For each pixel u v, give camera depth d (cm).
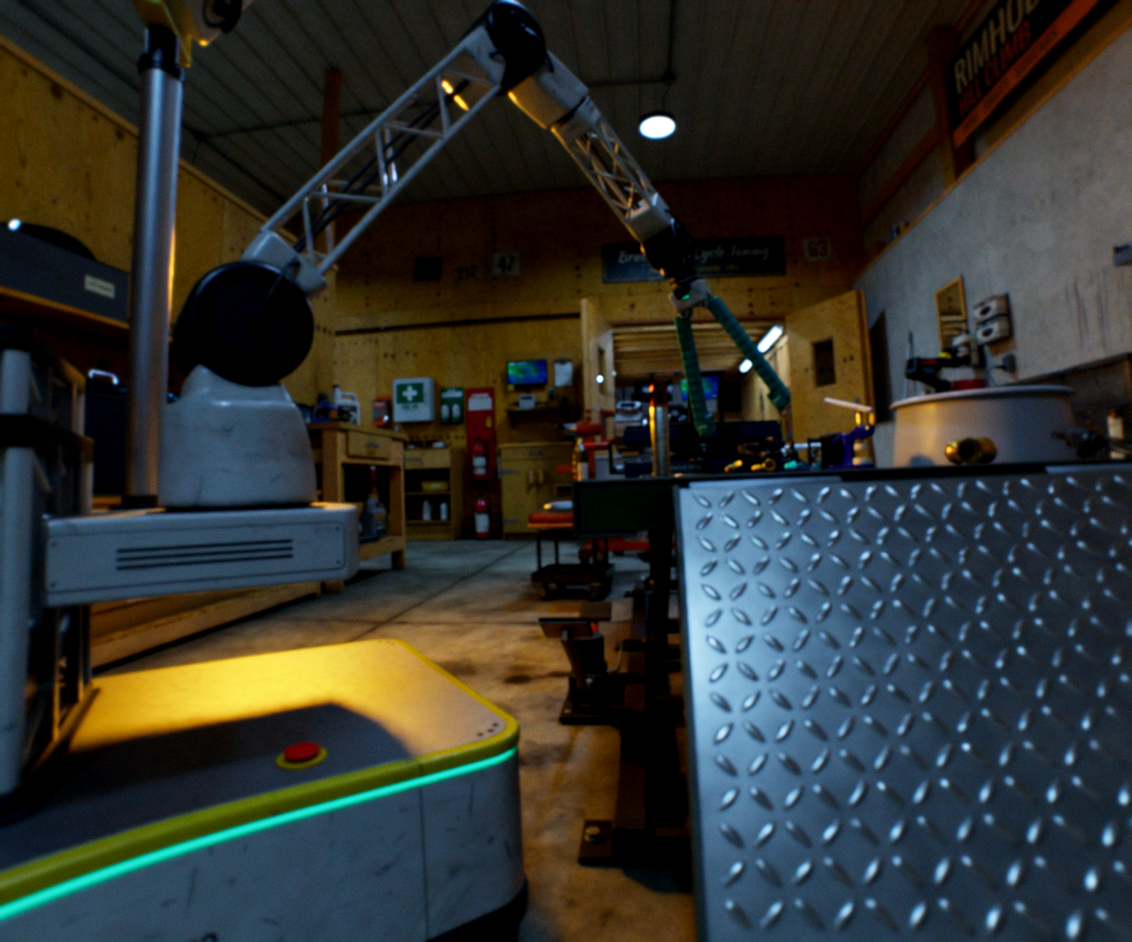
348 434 319.7
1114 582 43.8
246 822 46.4
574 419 612.4
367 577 357.2
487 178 601.7
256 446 64.2
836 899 33.7
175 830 43.7
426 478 625.4
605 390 576.2
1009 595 44.2
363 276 646.6
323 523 63.5
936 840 34.9
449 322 627.6
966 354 360.5
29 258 182.3
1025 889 33.0
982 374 361.8
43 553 49.6
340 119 478.3
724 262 606.8
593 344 535.1
